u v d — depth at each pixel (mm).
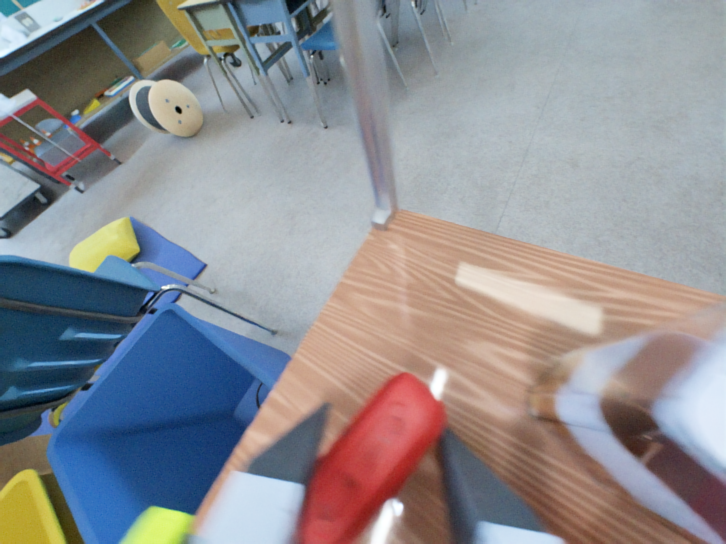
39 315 455
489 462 168
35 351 471
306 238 1256
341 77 2027
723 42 1244
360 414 137
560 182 1071
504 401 182
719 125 1027
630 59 1341
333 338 236
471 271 236
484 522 85
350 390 210
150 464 534
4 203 1905
